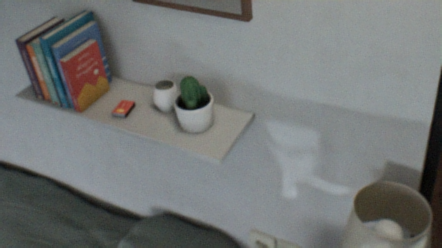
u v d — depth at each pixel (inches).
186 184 59.43
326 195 49.12
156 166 60.34
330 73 40.99
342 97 41.74
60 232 65.41
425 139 40.15
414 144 40.91
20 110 68.50
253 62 44.22
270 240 56.49
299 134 46.36
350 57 39.27
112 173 66.12
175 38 47.13
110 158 64.30
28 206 69.13
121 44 51.21
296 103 44.47
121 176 65.45
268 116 46.97
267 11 40.58
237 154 52.07
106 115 48.42
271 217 55.18
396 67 37.85
